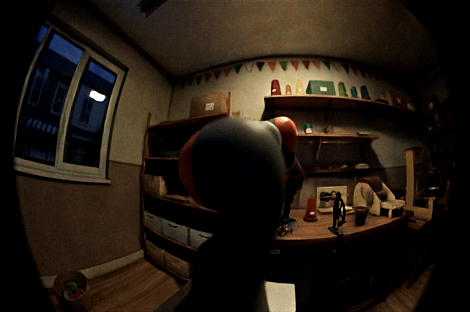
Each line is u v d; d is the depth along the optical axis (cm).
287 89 125.0
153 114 161.9
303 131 130.5
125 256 97.4
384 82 93.8
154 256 118.6
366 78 106.9
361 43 83.4
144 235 127.2
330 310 48.7
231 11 97.0
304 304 52.2
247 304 15.8
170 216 132.9
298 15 89.6
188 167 21.5
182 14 94.4
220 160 18.0
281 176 18.7
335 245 52.3
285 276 61.9
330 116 122.1
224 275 16.1
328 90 104.9
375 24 49.4
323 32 97.7
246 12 97.5
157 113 169.5
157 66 158.3
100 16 48.0
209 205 21.4
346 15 64.8
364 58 99.9
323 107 123.8
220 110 119.5
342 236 49.2
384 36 51.6
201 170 19.5
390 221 37.5
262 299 18.3
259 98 150.4
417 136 59.8
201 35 124.4
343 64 119.1
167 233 116.4
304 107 131.5
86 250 51.4
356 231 48.0
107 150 101.5
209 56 158.2
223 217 18.5
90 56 60.0
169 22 99.8
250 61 161.4
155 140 167.8
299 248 61.4
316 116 127.5
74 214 48.5
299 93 119.4
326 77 127.5
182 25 107.4
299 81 121.6
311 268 56.6
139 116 137.7
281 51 142.0
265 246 17.5
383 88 94.8
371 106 92.1
